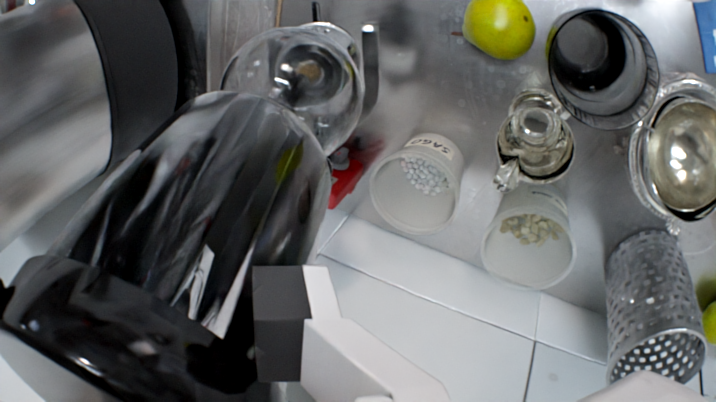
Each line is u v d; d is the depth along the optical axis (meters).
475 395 0.365
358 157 0.503
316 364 0.061
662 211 0.287
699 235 0.331
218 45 0.363
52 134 0.243
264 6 0.402
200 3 0.325
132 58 0.302
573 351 0.417
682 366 0.277
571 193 0.400
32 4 0.219
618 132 0.336
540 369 0.395
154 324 0.057
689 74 0.219
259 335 0.061
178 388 0.052
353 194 0.540
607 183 0.372
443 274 0.504
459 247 0.512
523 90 0.367
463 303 0.468
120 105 0.309
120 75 0.295
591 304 0.462
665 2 0.231
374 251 0.521
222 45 0.370
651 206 0.291
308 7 0.414
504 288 0.496
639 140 0.269
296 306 0.063
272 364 0.065
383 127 0.465
